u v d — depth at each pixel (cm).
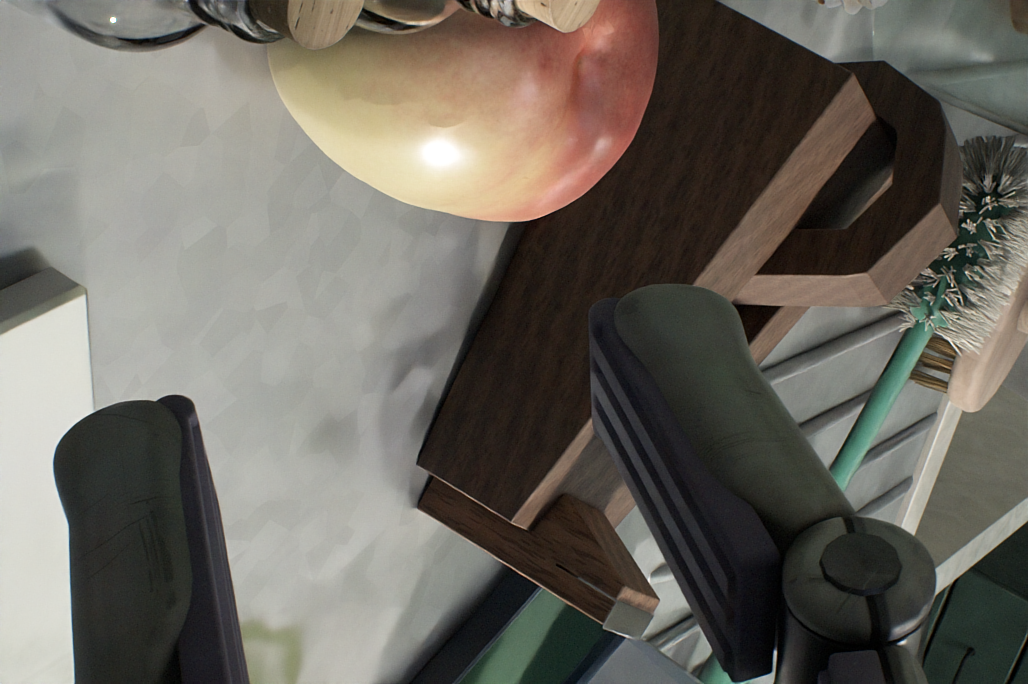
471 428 48.6
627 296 15.3
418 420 48.6
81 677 12.4
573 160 34.9
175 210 36.6
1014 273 69.1
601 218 47.5
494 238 47.6
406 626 53.4
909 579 12.4
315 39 22.5
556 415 47.3
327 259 41.8
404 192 34.9
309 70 33.3
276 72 34.4
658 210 46.6
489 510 49.5
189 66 35.0
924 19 66.2
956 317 68.7
